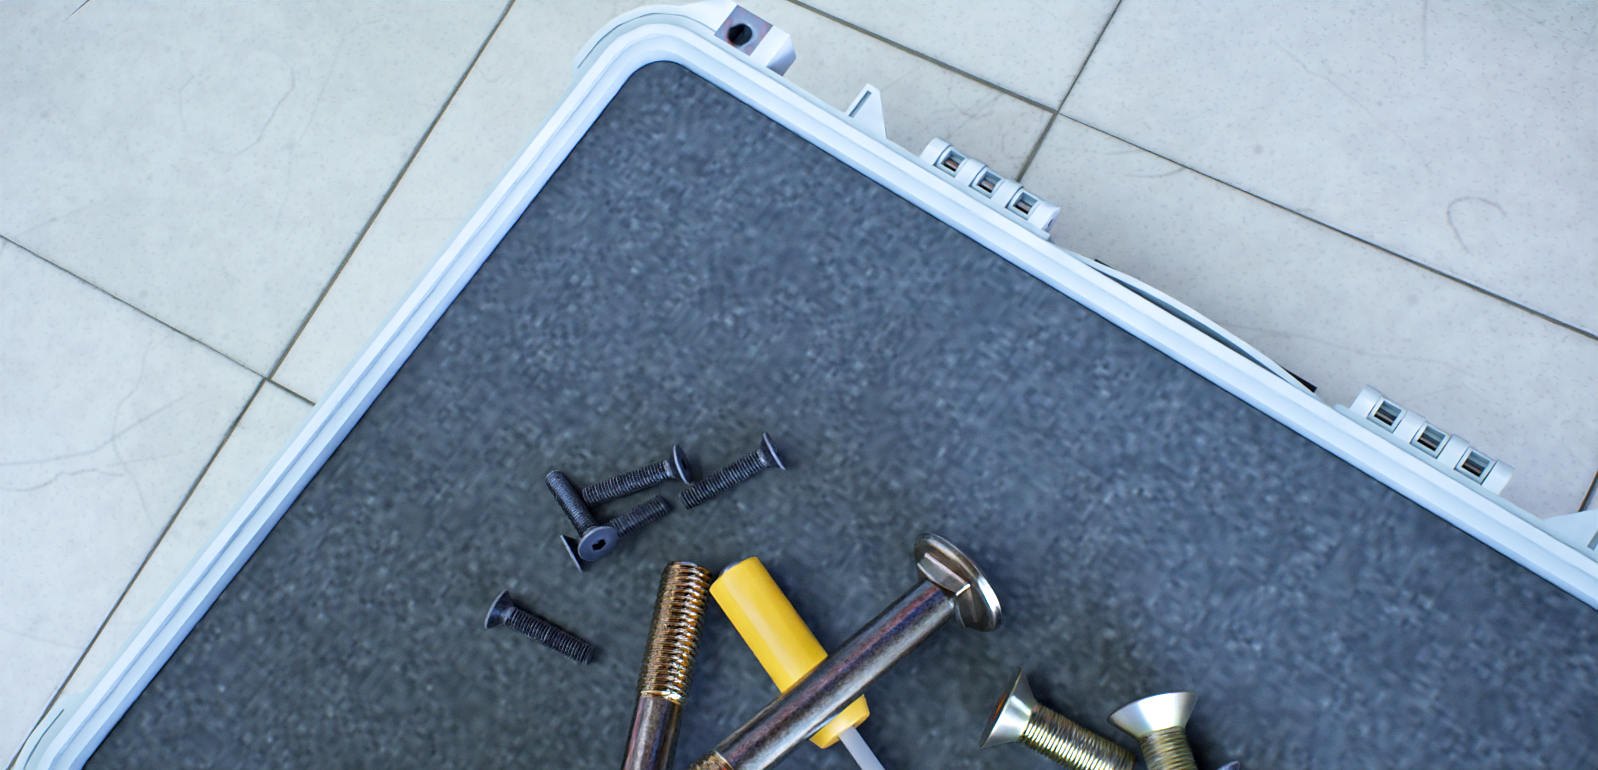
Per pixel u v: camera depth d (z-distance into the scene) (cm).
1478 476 59.9
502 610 62.3
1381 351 77.2
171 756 63.8
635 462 64.6
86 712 63.9
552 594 63.5
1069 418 62.6
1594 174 78.2
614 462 64.8
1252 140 81.1
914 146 83.6
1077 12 84.5
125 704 64.5
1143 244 80.4
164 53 91.7
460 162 87.1
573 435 65.3
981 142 83.2
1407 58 81.2
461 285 67.8
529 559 64.1
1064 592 60.8
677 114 68.8
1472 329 76.9
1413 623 58.7
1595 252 77.1
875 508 62.7
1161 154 81.6
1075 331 63.6
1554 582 58.5
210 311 86.7
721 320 65.8
